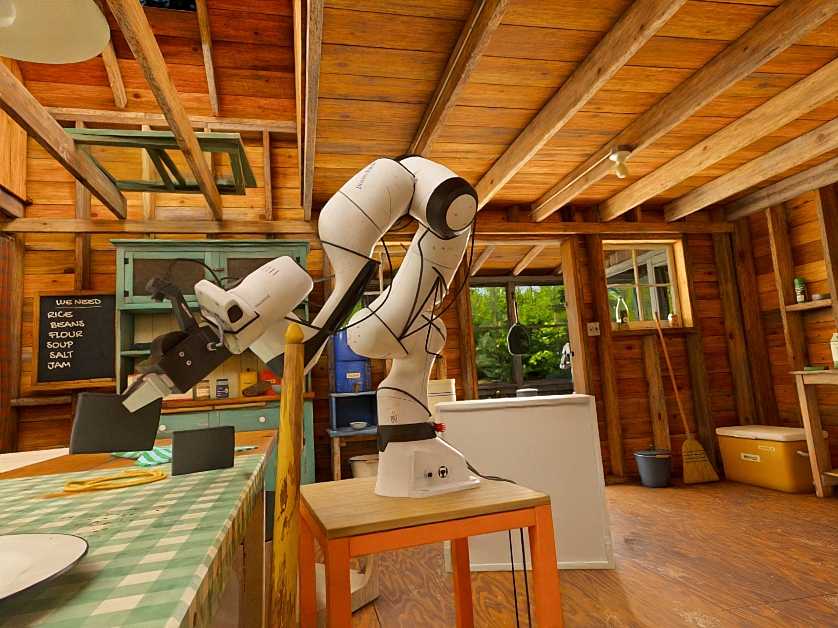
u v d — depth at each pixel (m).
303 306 3.745
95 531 0.556
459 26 2.139
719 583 2.217
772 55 2.227
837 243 3.970
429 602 2.180
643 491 3.900
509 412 2.575
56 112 3.704
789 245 4.391
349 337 1.102
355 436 3.794
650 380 4.505
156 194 3.912
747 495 3.637
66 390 3.611
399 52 2.275
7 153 3.391
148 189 3.583
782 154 3.551
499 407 2.583
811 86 2.698
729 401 4.706
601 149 3.377
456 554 1.344
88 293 3.565
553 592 0.976
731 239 4.775
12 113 2.294
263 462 1.066
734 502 3.472
